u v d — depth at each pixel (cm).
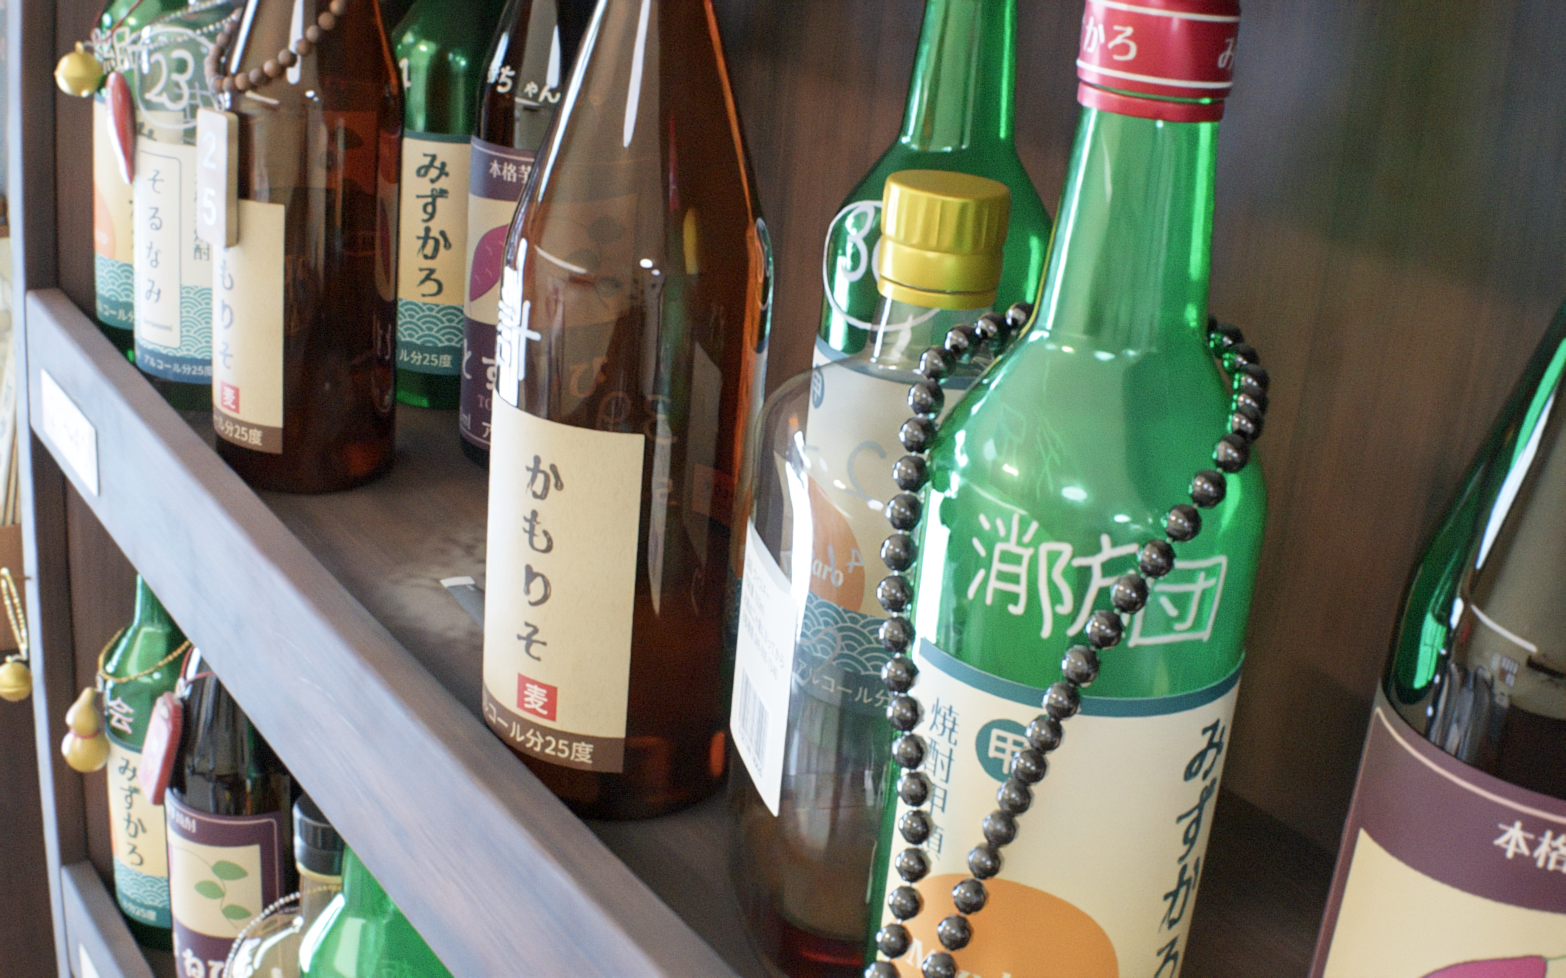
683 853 57.7
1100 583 37.7
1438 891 35.2
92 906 107.9
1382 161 56.0
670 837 58.5
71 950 112.8
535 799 54.9
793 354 83.4
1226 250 61.8
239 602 72.5
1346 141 57.0
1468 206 53.6
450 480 85.4
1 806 225.5
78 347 90.8
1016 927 40.6
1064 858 39.9
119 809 106.1
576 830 53.6
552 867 51.8
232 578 72.9
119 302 95.5
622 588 55.9
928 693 40.6
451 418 93.3
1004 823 39.0
